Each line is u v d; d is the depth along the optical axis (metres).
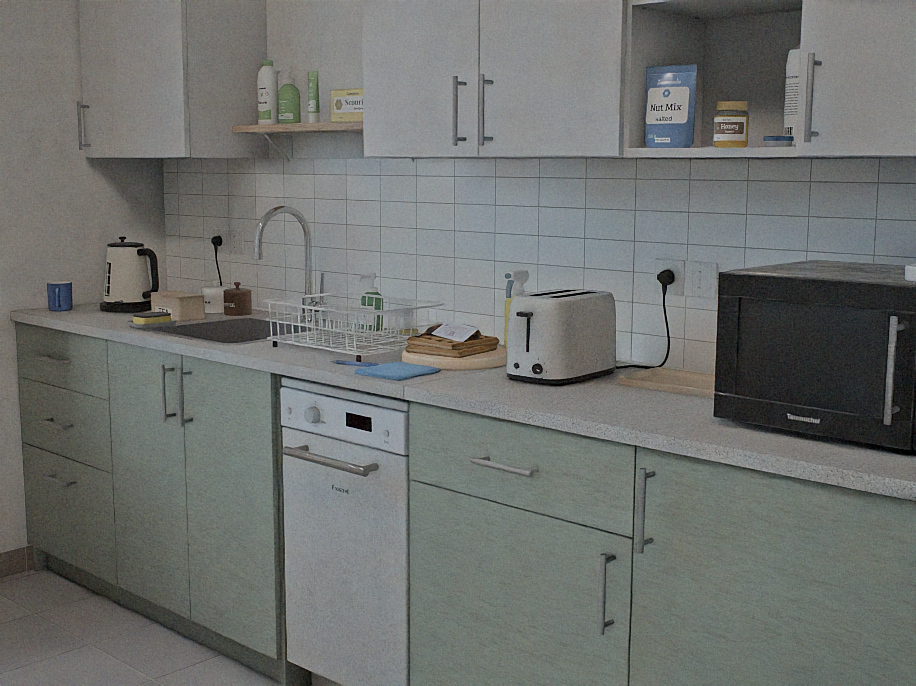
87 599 3.664
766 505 1.963
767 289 2.054
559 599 2.303
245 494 2.996
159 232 4.163
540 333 2.516
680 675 2.122
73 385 3.555
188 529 3.200
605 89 2.425
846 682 1.897
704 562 2.060
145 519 3.350
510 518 2.369
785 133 2.331
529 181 2.992
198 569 3.188
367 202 3.420
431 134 2.782
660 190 2.725
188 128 3.490
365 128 2.938
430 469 2.515
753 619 2.004
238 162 3.826
